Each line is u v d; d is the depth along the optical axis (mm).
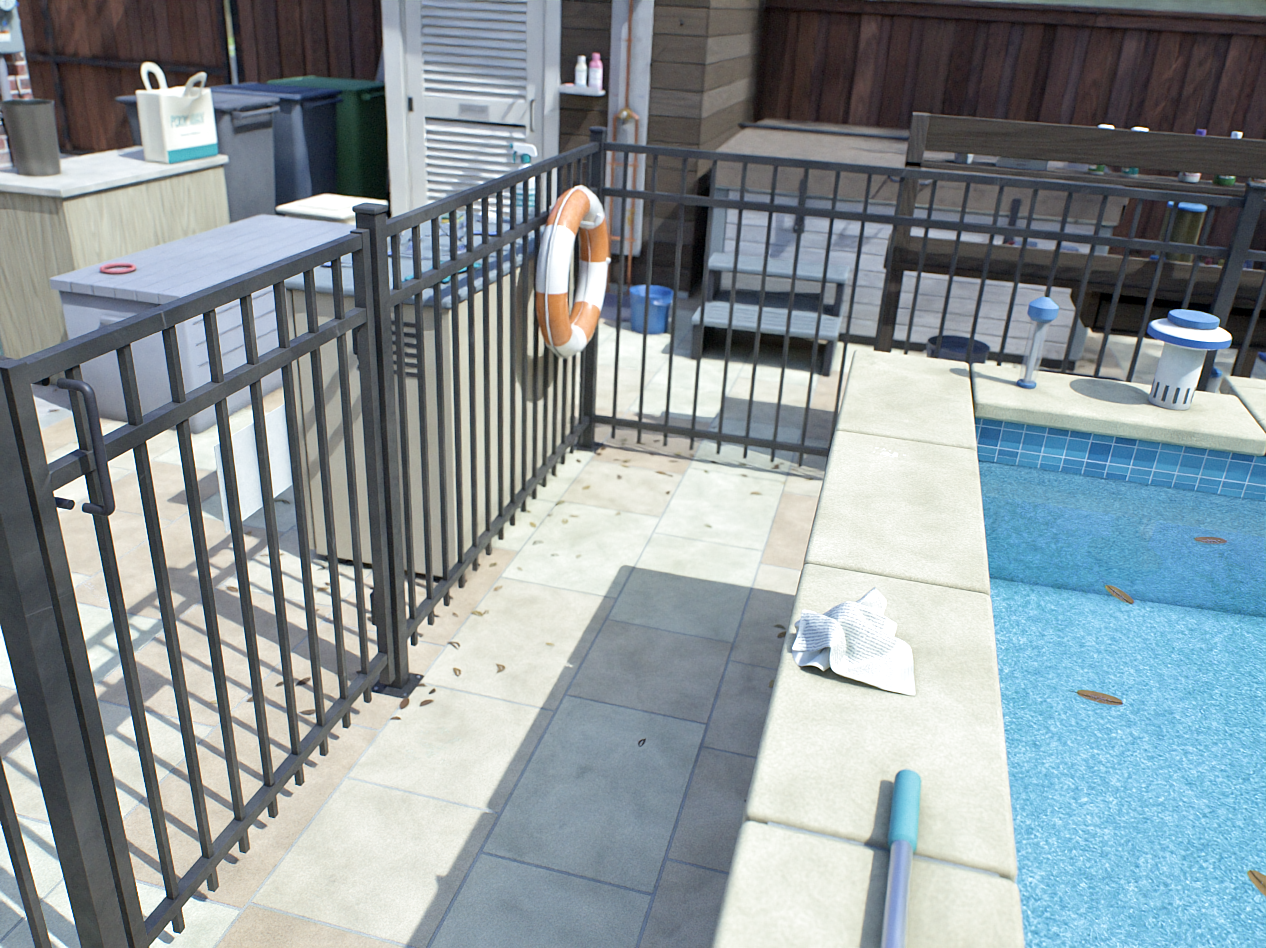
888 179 5444
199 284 4167
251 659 2094
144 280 4179
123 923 1823
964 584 1650
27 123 4355
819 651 1426
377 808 2396
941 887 1074
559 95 6272
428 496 2814
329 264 3144
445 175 6704
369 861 2251
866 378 2537
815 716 1321
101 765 1682
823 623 1423
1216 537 2112
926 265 3791
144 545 3433
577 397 4893
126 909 1804
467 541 3315
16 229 4415
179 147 4955
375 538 2558
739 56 6992
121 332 1577
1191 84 7293
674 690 2861
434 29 6338
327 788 2447
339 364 2265
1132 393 2535
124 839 1769
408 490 2684
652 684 2881
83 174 4579
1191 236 3785
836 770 1229
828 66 7856
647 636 3096
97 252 4524
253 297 4495
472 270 2867
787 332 3940
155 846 2258
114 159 4975
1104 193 3462
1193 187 3469
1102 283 3666
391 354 2434
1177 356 2393
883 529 1806
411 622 2838
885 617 1476
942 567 1693
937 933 1020
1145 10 7153
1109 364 5791
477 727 2677
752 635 3131
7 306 4594
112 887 1742
